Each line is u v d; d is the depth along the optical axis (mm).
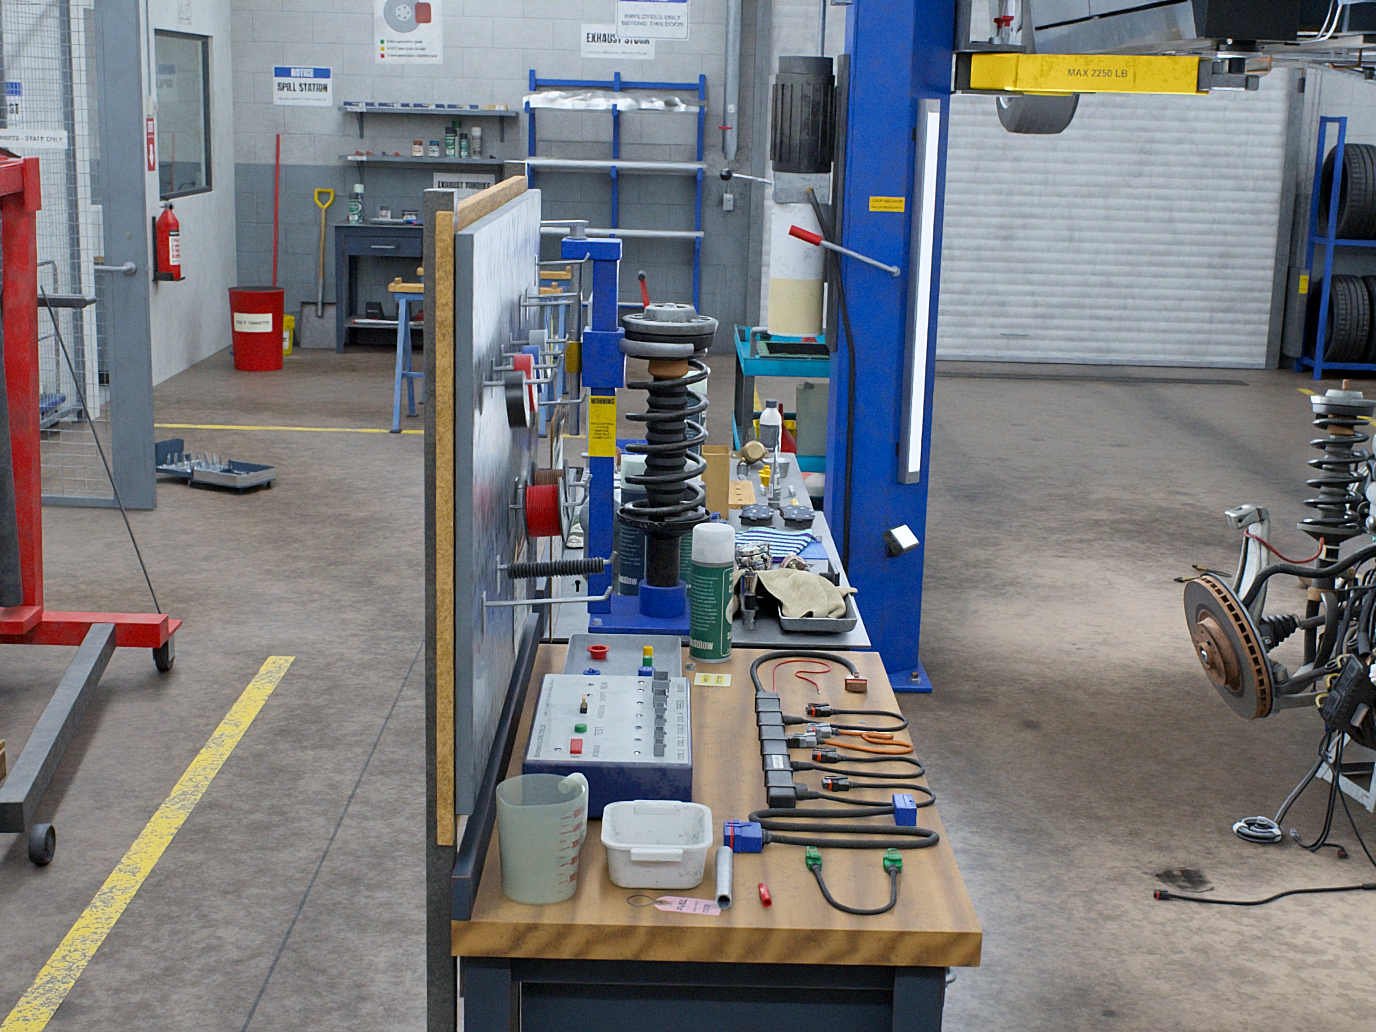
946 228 12703
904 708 5381
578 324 2985
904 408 5442
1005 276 12765
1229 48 4769
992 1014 3570
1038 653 5967
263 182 12651
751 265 12714
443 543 1838
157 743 4913
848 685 2672
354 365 11836
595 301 2959
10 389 5230
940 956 1911
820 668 2785
